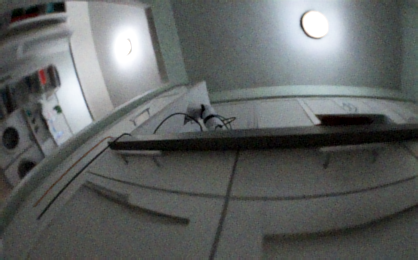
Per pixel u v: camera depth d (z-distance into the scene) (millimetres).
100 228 209
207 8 1450
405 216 81
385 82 1161
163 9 1357
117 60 2106
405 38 572
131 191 288
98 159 453
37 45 892
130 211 247
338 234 133
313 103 1215
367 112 855
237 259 146
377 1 584
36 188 333
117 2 796
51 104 1845
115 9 1573
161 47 1420
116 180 335
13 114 798
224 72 1876
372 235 102
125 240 189
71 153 595
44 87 1475
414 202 79
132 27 1740
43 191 324
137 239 192
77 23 1480
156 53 1451
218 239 177
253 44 1591
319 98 1282
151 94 1319
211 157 347
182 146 394
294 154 293
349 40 1144
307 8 1137
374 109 867
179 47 1791
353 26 1013
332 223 146
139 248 177
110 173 361
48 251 124
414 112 605
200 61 1867
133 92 2385
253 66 1741
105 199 282
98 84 2297
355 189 172
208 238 180
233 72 1848
